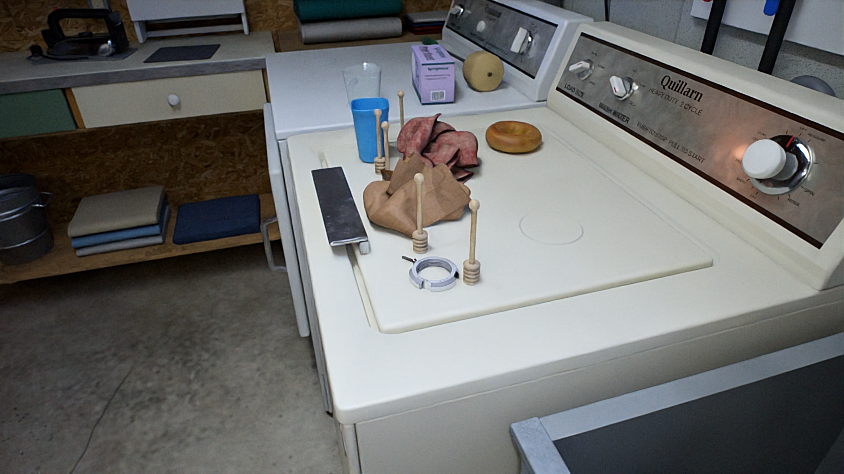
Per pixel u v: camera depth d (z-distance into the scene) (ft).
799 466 2.311
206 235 6.401
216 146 6.987
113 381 5.452
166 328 6.144
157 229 6.239
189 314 6.354
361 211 2.482
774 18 2.508
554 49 3.644
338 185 2.521
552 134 3.348
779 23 2.486
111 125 5.216
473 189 2.660
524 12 4.071
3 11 5.523
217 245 6.365
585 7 4.287
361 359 1.681
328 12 5.501
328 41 5.712
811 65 2.537
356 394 1.560
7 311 6.416
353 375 1.624
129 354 5.786
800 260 1.993
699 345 1.880
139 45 5.843
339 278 2.046
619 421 1.681
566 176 2.777
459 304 1.901
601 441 1.708
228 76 5.293
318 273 2.075
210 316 6.321
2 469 4.569
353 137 3.277
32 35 5.719
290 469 4.588
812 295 1.937
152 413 5.103
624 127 2.951
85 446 4.781
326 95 4.008
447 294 1.951
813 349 1.931
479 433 1.773
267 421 5.022
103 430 4.932
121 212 6.205
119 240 6.221
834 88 2.447
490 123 3.461
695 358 1.920
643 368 1.852
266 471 4.572
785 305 1.910
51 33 5.242
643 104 2.844
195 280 6.934
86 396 5.281
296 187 2.714
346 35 5.695
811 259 1.948
